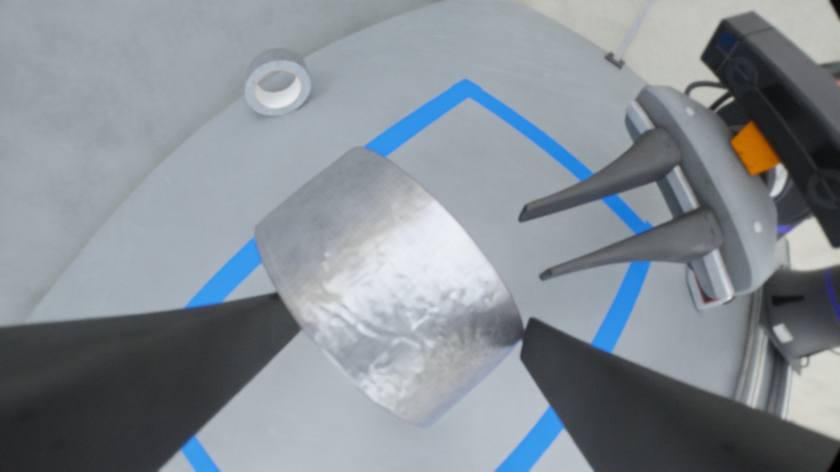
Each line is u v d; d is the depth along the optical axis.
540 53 0.562
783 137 0.060
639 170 0.107
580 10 0.624
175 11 0.289
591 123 0.470
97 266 0.314
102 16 0.203
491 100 0.470
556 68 0.540
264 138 0.420
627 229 0.380
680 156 0.104
